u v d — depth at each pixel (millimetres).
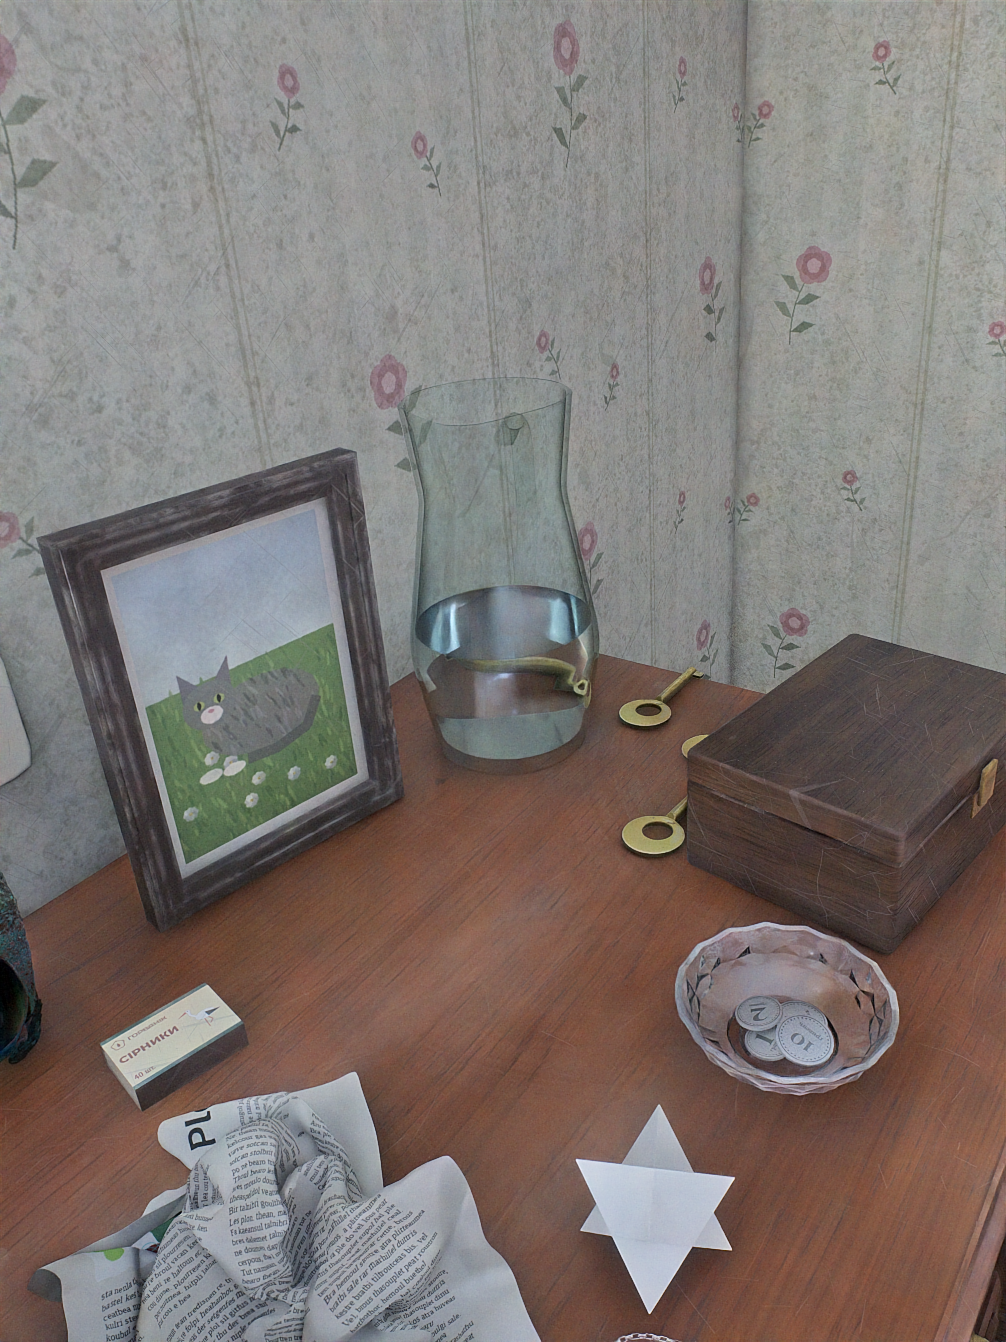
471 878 570
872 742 530
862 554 1303
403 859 589
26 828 643
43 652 627
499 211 874
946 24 1030
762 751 531
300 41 680
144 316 633
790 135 1154
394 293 797
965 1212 381
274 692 566
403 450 842
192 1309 347
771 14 1117
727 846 541
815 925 518
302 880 579
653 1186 357
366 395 796
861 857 483
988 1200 385
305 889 572
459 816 622
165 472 668
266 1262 345
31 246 570
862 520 1285
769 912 529
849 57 1090
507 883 564
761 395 1295
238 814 572
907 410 1201
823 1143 411
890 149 1103
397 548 862
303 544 552
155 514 483
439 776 662
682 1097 434
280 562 545
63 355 597
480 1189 404
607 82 955
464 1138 425
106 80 583
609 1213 364
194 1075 461
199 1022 474
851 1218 383
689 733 685
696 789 541
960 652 1280
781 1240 377
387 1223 346
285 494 527
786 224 1195
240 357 696
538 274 934
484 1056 461
